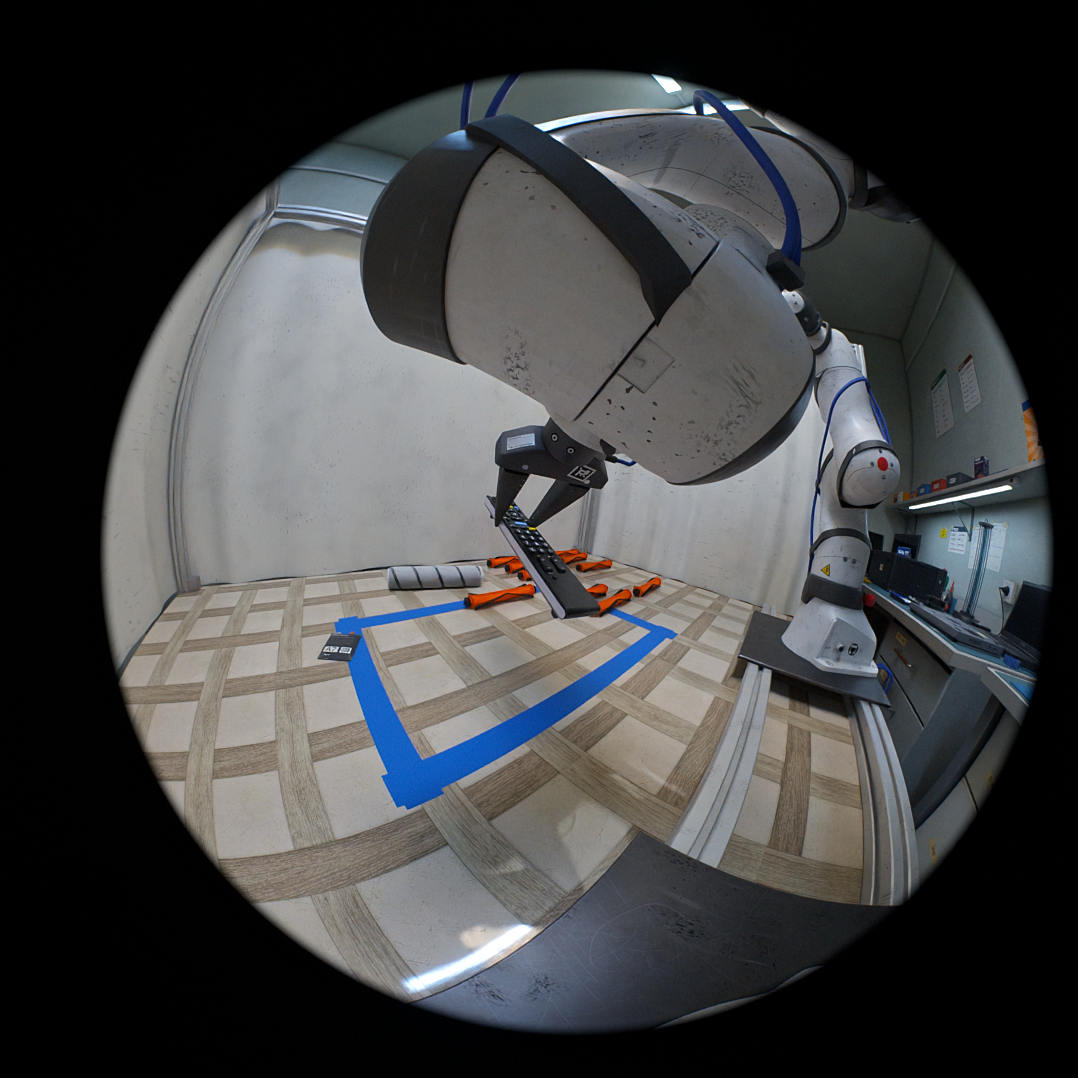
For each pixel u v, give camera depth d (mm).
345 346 394
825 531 366
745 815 152
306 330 298
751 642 423
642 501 1060
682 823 130
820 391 336
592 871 115
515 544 311
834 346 274
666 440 79
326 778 122
